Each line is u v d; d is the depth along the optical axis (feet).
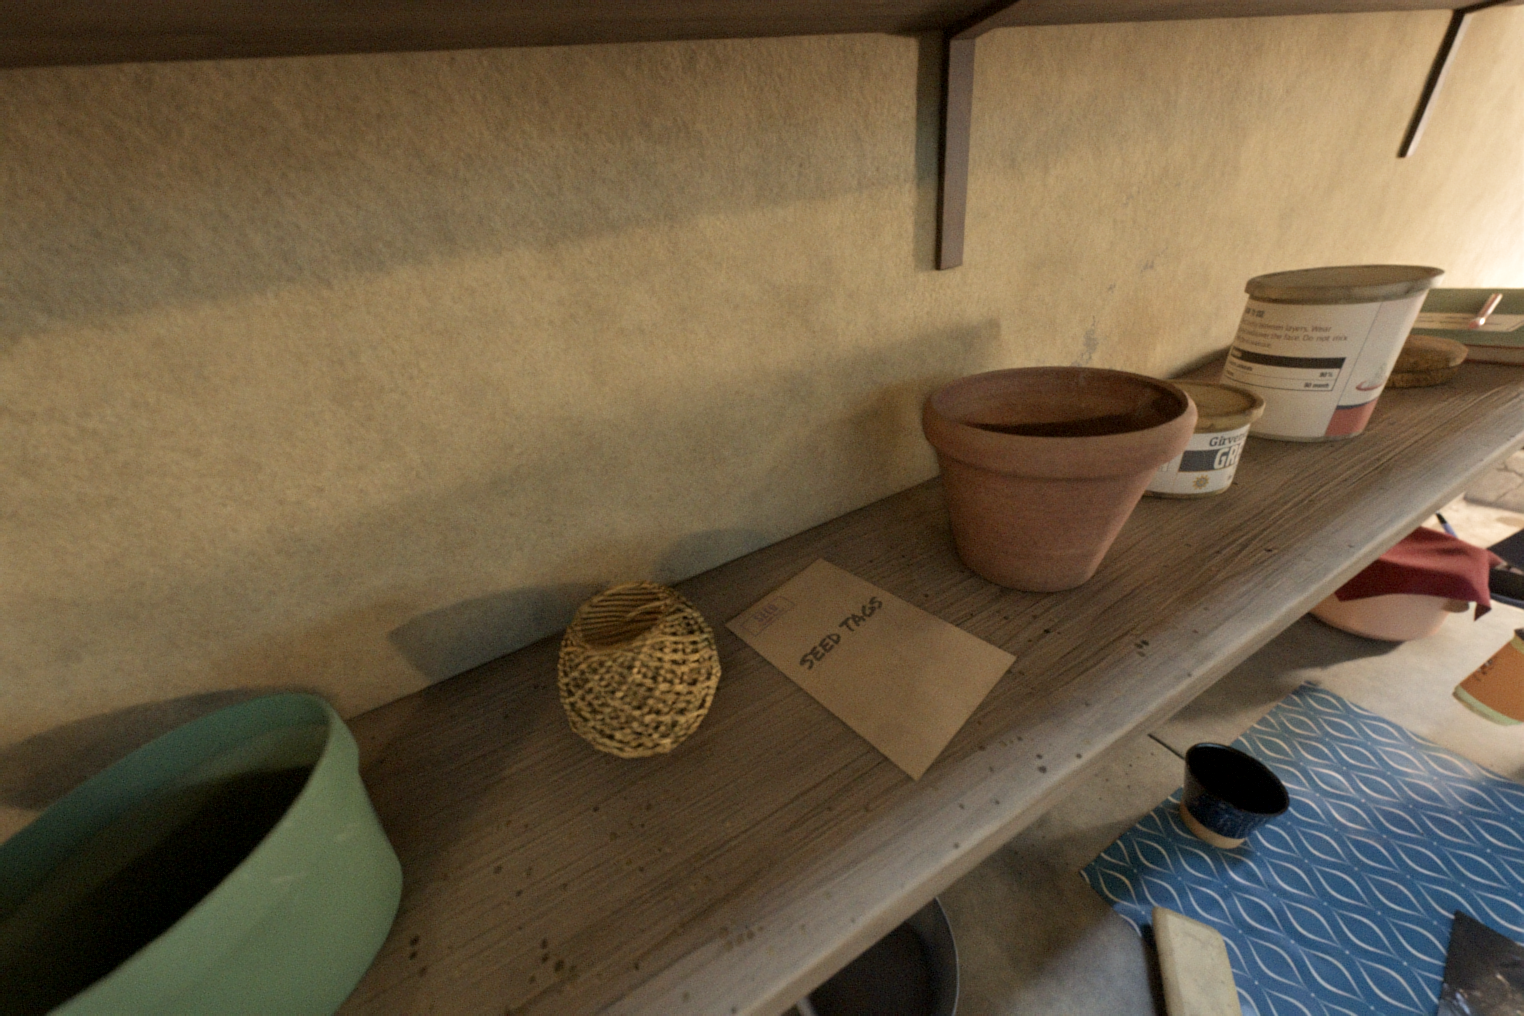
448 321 0.846
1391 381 1.531
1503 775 1.913
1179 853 1.863
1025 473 0.824
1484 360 1.595
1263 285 1.317
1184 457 1.173
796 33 0.888
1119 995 1.570
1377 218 2.147
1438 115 2.036
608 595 0.854
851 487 1.403
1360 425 1.319
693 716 0.790
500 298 0.866
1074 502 0.846
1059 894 1.817
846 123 1.009
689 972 0.576
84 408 0.701
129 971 0.407
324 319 0.776
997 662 0.880
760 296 1.071
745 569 1.264
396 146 0.737
